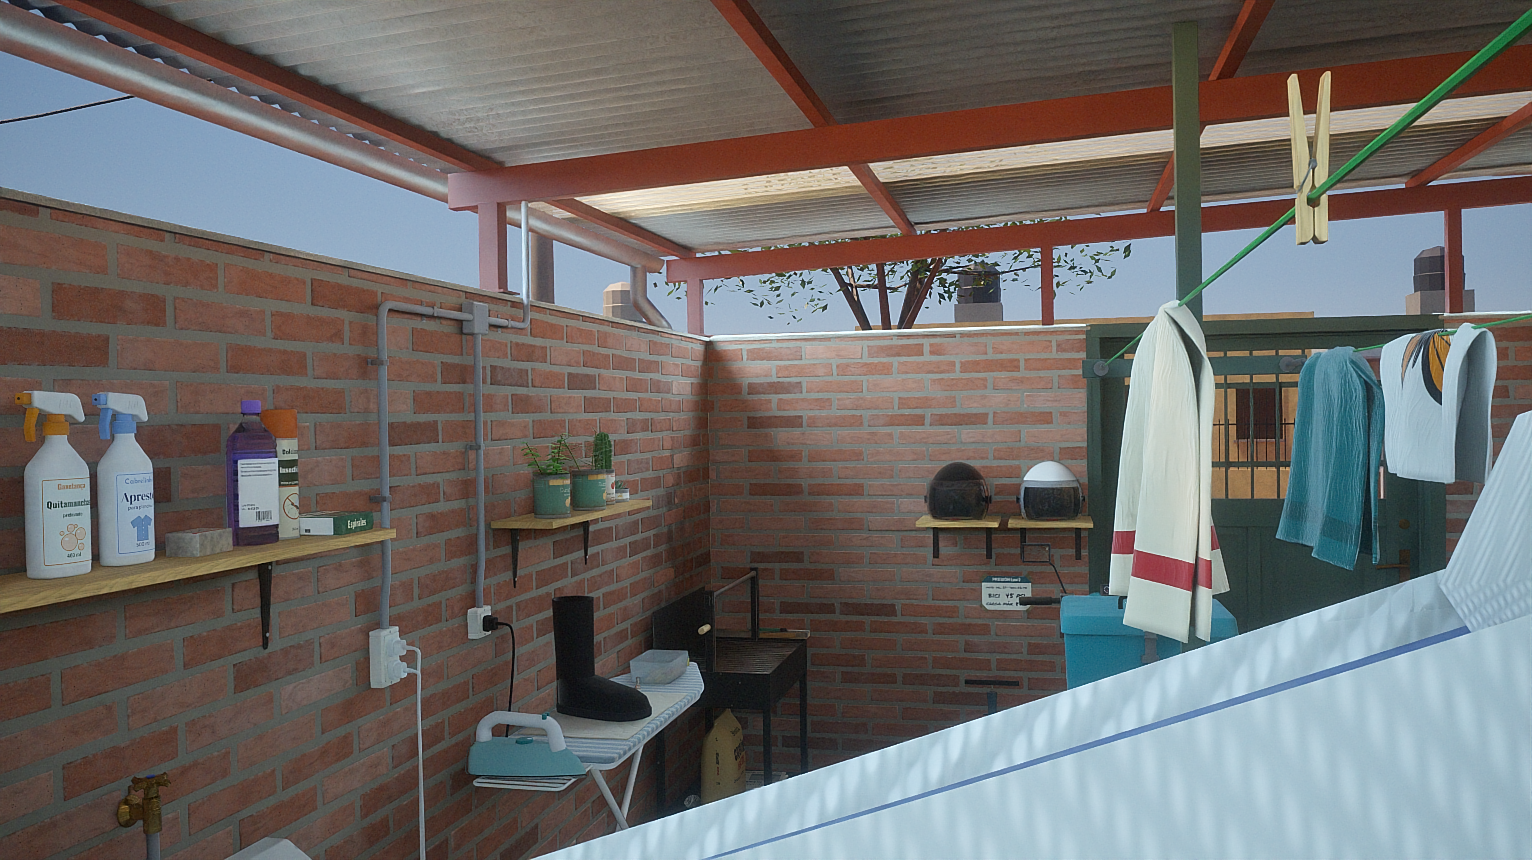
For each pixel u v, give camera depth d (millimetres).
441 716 2880
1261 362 2486
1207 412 995
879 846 62
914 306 17601
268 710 2237
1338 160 4205
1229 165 4157
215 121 2572
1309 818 57
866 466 5024
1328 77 503
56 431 1629
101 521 1743
